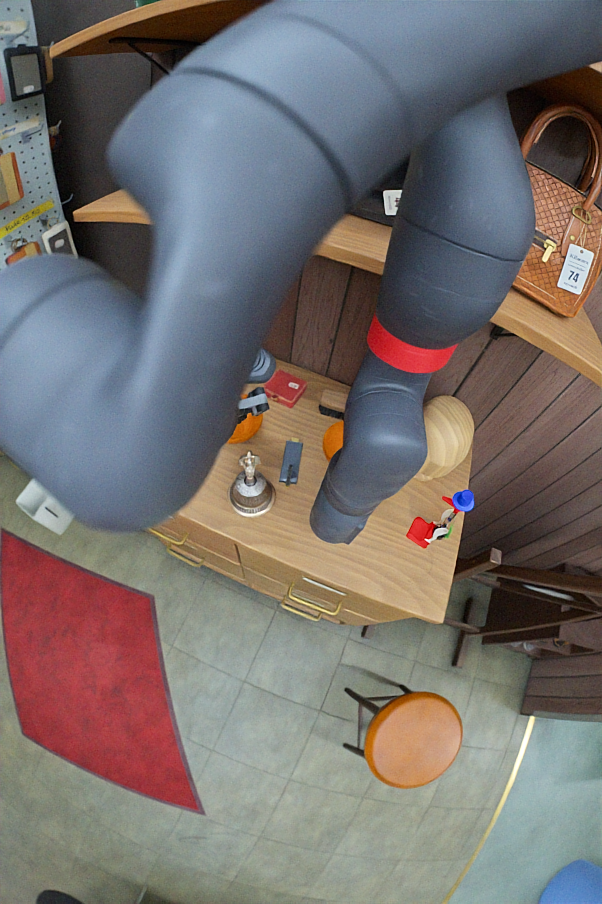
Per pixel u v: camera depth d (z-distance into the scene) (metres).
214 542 0.707
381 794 0.946
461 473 0.696
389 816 0.885
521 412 0.631
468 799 0.916
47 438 0.065
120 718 0.985
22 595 1.141
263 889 0.626
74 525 1.357
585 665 0.935
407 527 0.616
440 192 0.130
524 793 0.899
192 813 0.823
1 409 0.064
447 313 0.186
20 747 0.778
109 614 1.192
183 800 0.847
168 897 0.511
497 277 0.158
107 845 0.624
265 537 0.574
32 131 0.254
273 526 0.586
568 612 0.766
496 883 0.569
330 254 0.321
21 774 0.699
